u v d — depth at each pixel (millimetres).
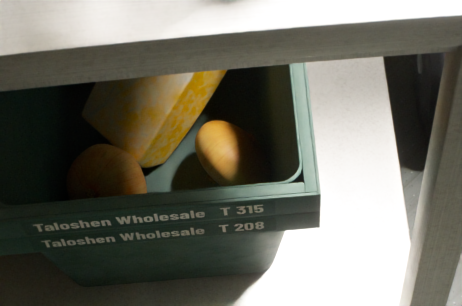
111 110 1227
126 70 621
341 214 1288
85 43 599
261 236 1141
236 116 1299
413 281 983
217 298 1255
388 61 1622
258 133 1287
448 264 948
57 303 1260
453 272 964
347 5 601
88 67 616
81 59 608
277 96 1151
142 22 603
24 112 1151
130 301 1258
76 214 1017
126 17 604
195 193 1020
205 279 1264
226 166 1186
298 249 1273
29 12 609
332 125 1332
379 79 1354
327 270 1262
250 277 1263
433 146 810
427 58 1436
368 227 1280
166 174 1274
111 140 1232
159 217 1031
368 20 598
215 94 1311
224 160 1185
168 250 1160
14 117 1117
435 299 1016
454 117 736
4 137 1080
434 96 1427
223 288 1259
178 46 605
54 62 609
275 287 1257
